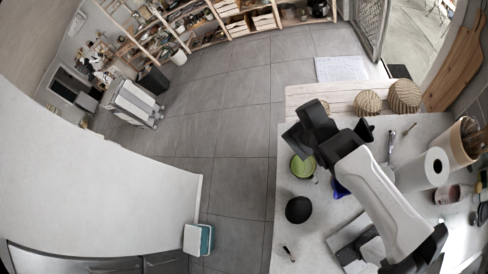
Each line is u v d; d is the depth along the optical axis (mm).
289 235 529
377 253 210
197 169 1828
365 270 364
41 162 386
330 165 265
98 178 732
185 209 1450
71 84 4284
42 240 244
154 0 1892
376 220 164
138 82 2311
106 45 2948
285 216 564
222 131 1907
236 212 1491
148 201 1076
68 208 492
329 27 1994
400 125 516
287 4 2087
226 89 2146
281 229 548
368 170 201
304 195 571
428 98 581
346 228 458
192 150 1956
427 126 454
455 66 299
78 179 601
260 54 2200
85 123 3929
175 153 2037
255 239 1328
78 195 578
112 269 618
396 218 134
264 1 1883
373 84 754
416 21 1470
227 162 1733
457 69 290
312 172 516
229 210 1521
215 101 2130
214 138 1909
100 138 780
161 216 1164
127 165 956
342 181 241
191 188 1579
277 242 532
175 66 2897
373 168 199
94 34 2538
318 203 541
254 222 1398
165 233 1158
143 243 929
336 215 500
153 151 2210
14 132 223
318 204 540
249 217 1432
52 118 471
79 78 3815
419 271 86
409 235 109
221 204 1573
